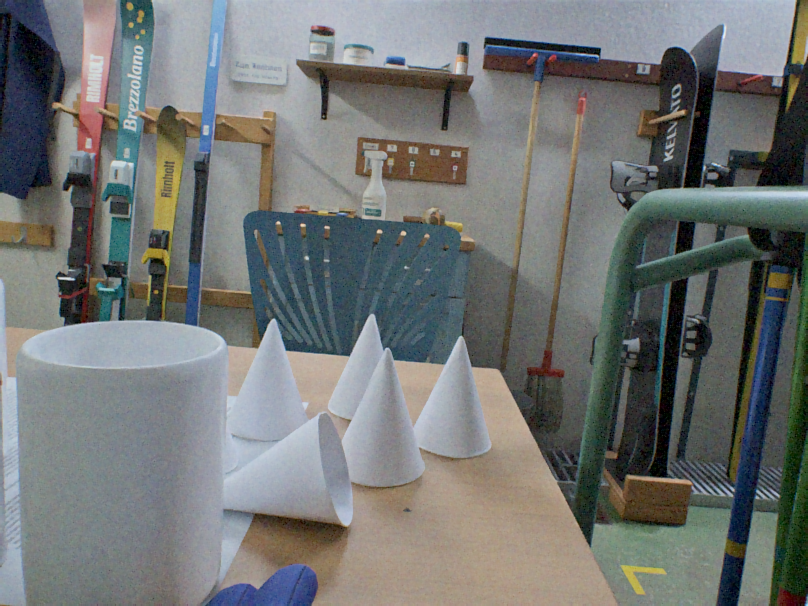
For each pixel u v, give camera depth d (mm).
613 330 573
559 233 2221
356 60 1972
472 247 1813
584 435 602
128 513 250
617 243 558
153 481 252
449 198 2199
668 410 1926
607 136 2160
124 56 2065
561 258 2192
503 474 463
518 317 2277
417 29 2096
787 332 2287
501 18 2090
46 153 2144
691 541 1820
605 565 1656
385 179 2187
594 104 2141
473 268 2244
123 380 239
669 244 1901
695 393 2324
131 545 253
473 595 318
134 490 249
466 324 2282
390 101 2139
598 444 593
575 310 2273
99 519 246
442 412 495
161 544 260
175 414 253
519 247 2132
